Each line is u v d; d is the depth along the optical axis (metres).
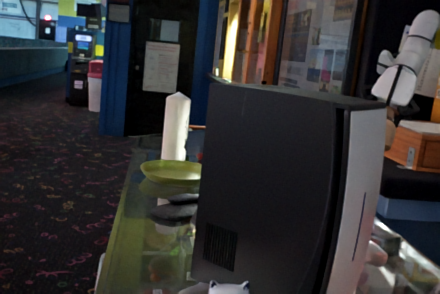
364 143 0.605
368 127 0.612
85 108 9.244
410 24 1.788
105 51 6.600
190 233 1.923
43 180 4.397
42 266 2.765
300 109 0.605
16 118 7.388
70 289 2.546
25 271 2.686
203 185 0.710
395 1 1.765
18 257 2.844
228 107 0.672
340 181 0.579
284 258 0.636
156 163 1.404
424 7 1.782
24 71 13.040
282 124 0.622
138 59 6.765
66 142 6.084
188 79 6.853
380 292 1.107
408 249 1.010
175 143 1.438
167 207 1.051
